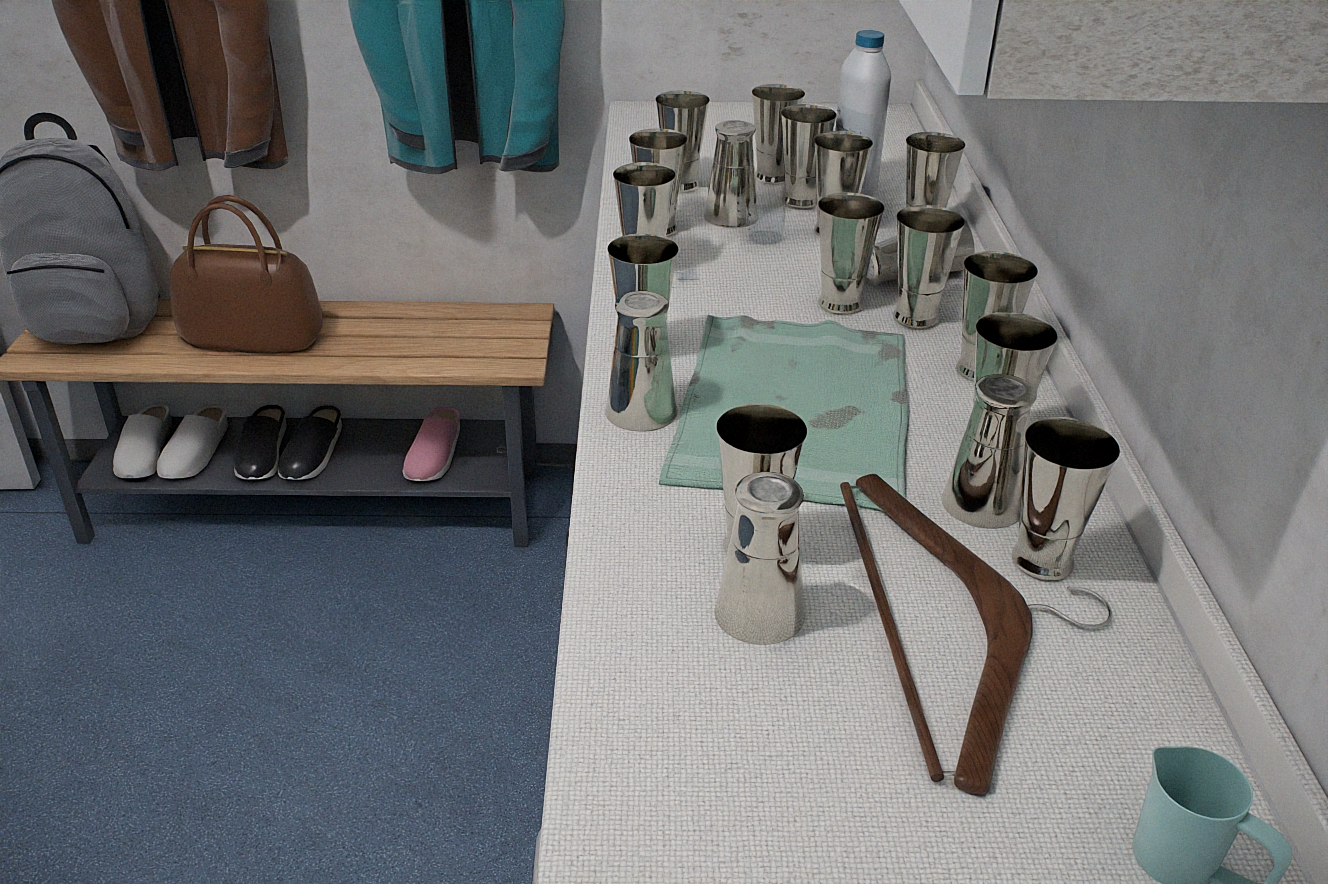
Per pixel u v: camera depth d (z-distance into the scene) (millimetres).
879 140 1938
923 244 1580
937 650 1151
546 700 2299
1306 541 993
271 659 2378
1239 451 1107
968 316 1509
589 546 1272
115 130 2314
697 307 1709
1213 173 1164
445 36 2345
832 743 1055
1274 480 1045
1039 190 1683
